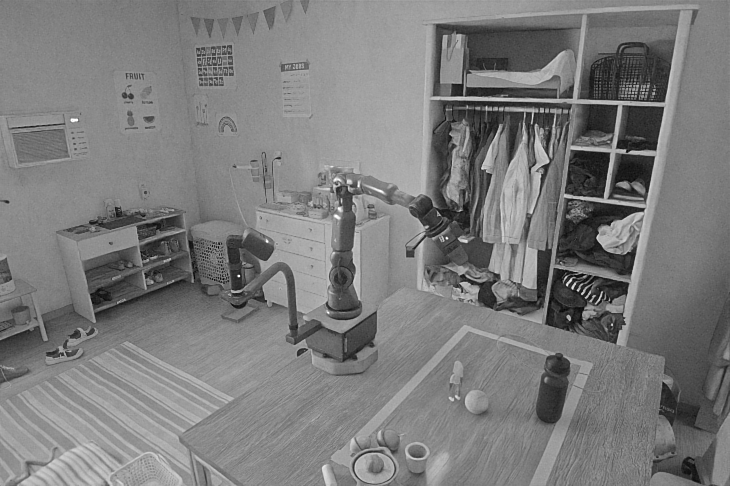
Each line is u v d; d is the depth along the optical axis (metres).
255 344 3.314
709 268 2.299
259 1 3.507
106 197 3.866
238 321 3.615
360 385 1.414
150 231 3.949
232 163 4.216
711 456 1.936
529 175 2.295
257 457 1.129
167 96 4.168
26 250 3.400
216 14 3.810
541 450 1.144
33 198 3.377
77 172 3.621
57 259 3.610
